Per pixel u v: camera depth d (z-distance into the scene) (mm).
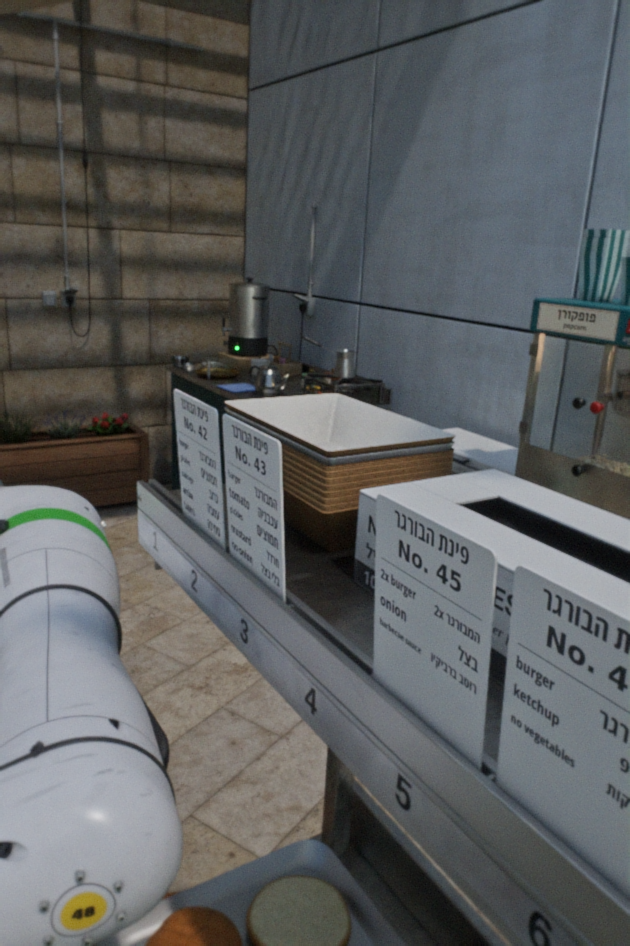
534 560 374
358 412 640
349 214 3704
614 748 217
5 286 4031
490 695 370
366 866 833
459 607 268
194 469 477
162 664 2813
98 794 349
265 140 4333
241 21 4308
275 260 4393
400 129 3301
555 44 2559
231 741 2402
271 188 4337
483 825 270
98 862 337
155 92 4164
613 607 328
